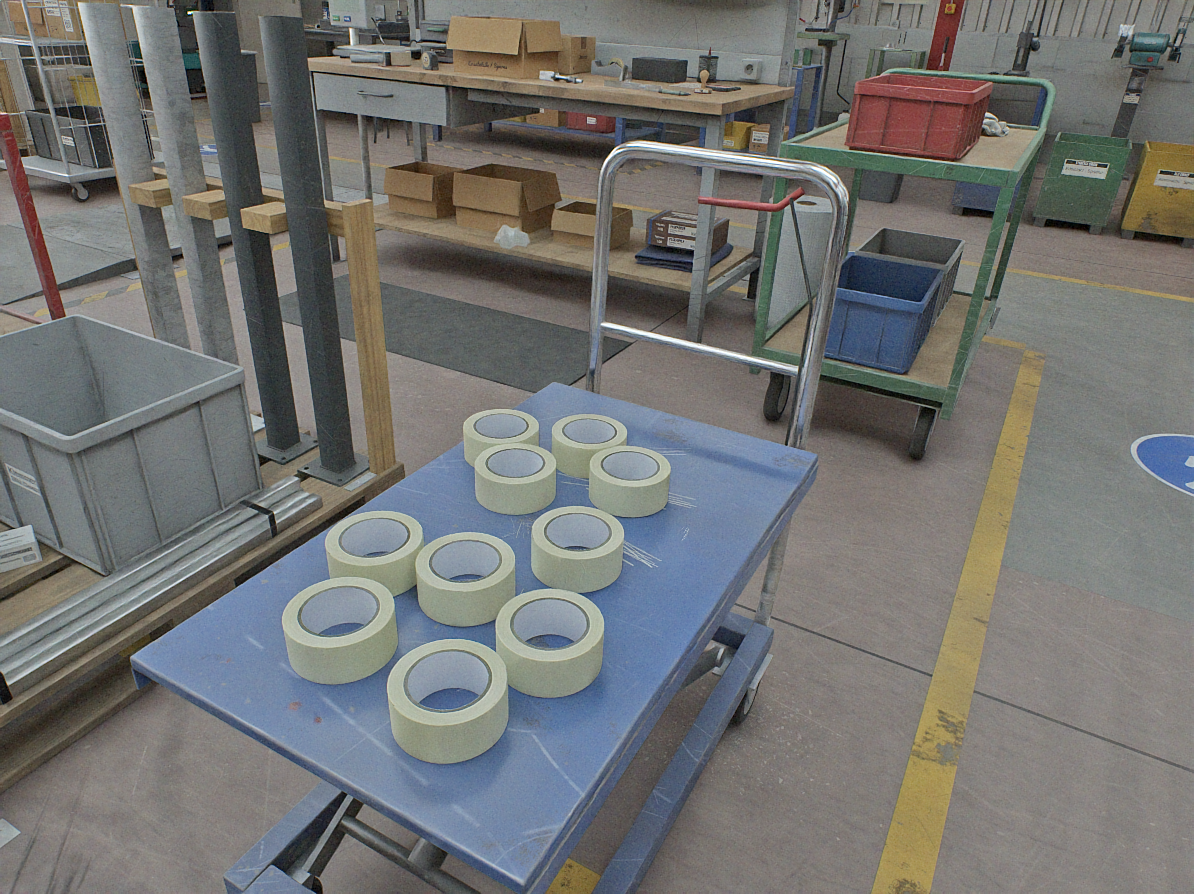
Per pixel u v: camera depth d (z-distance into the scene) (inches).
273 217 69.13
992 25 288.66
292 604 34.62
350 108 140.30
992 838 54.53
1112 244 196.55
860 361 96.17
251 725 31.45
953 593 77.15
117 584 61.48
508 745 31.10
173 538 69.02
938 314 110.84
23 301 134.08
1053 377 123.62
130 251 152.07
